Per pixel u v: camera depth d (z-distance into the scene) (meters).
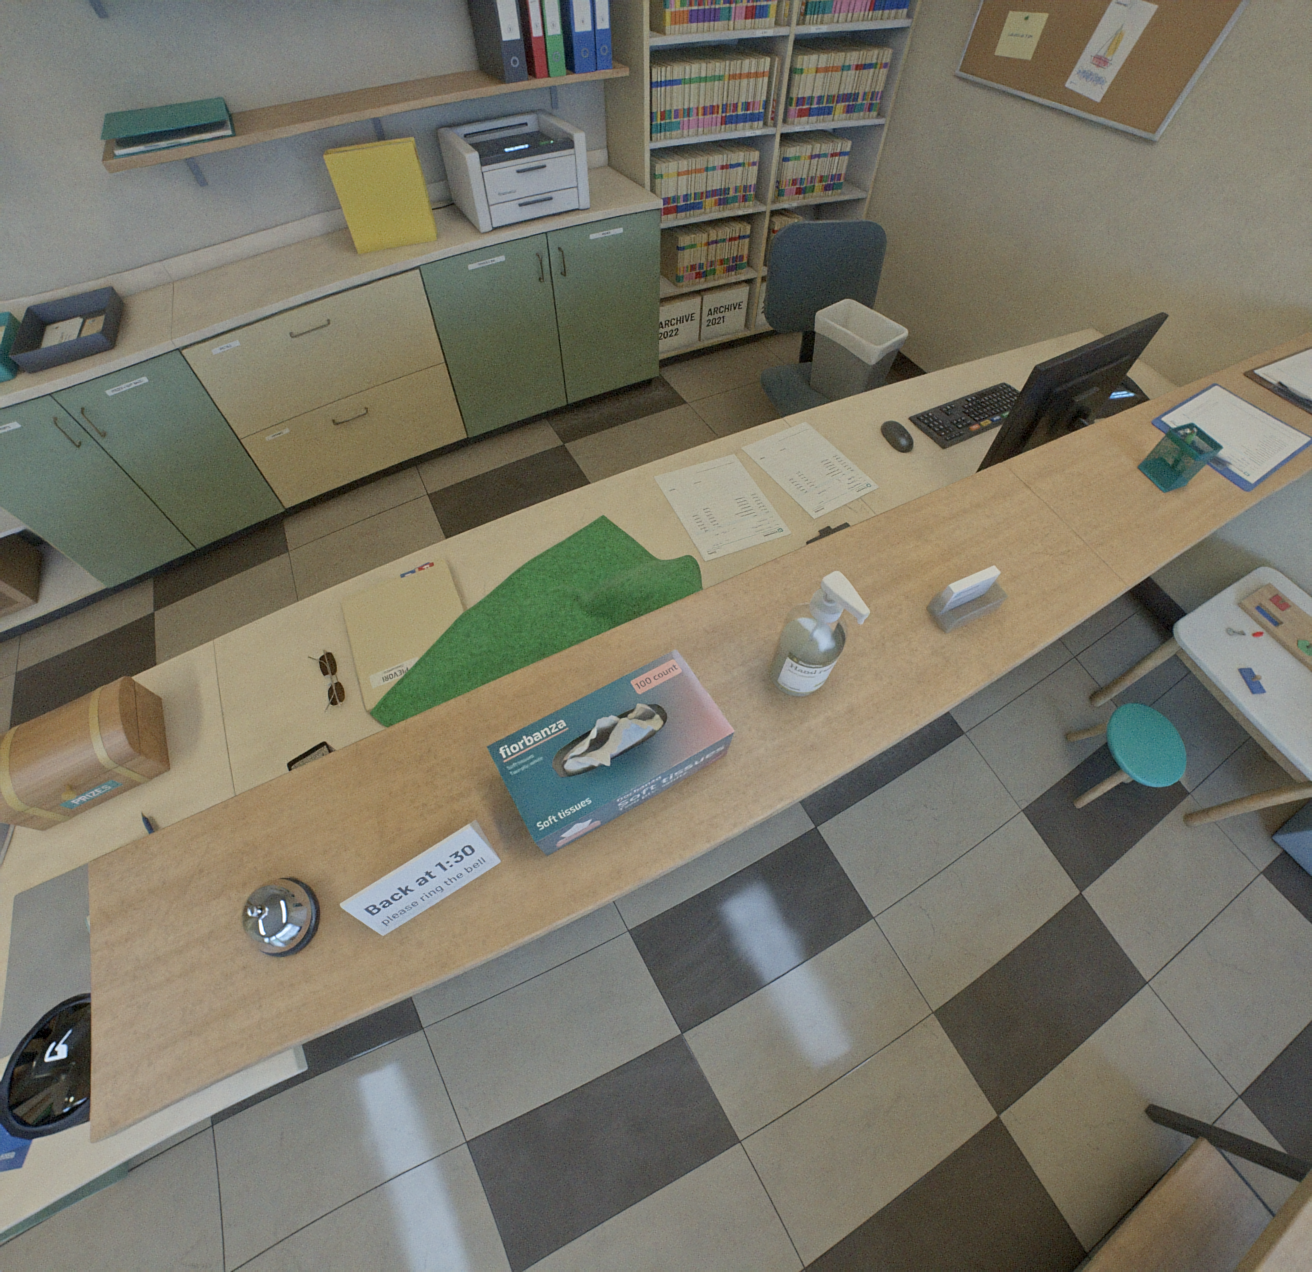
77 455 1.627
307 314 1.688
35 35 1.258
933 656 0.748
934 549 0.840
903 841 1.658
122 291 1.679
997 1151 1.236
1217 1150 1.127
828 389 1.893
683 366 2.806
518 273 1.927
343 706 1.084
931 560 0.829
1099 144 1.561
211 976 0.548
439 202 1.956
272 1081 0.759
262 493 2.107
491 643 1.145
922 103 1.974
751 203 2.231
